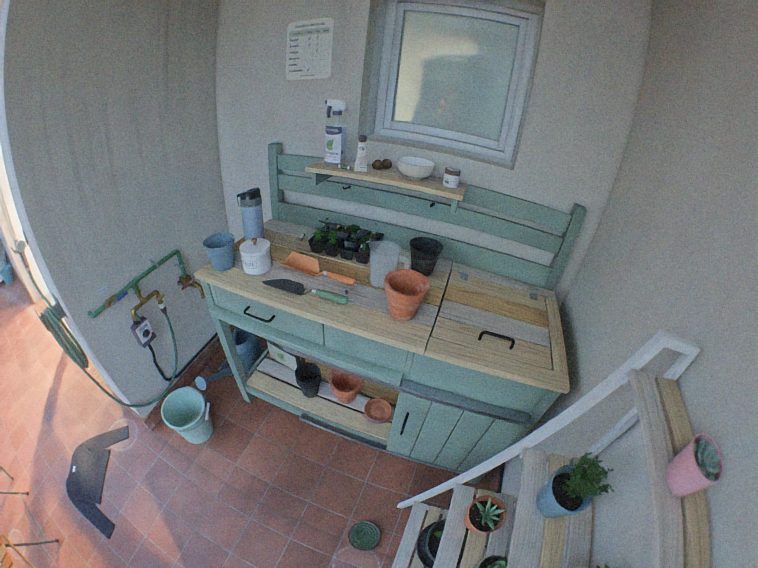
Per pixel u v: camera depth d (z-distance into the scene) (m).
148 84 0.775
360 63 0.926
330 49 0.914
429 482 1.302
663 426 0.321
